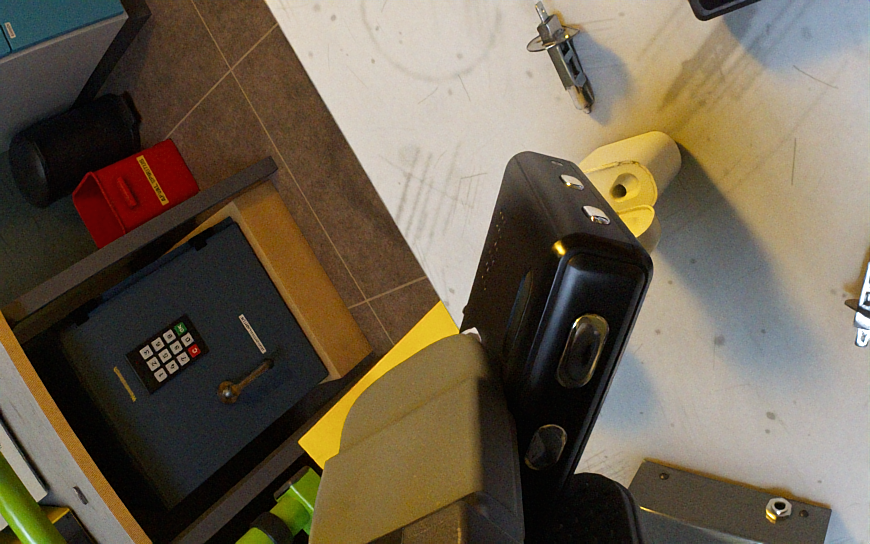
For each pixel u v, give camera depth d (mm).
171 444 1318
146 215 1670
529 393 129
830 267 272
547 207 136
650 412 361
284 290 1586
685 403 346
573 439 133
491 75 324
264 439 2152
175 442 1325
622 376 361
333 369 1619
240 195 1721
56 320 1730
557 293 122
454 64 332
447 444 118
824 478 315
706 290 312
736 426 334
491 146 342
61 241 1876
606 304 122
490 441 117
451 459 115
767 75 253
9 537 1325
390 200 394
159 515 1854
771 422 321
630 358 353
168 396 1344
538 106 318
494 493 108
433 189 374
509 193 164
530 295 129
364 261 1579
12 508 379
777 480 333
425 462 119
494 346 148
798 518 316
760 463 334
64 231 1889
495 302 155
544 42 283
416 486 116
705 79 269
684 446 358
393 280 1555
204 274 1476
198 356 1408
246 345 1499
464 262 385
